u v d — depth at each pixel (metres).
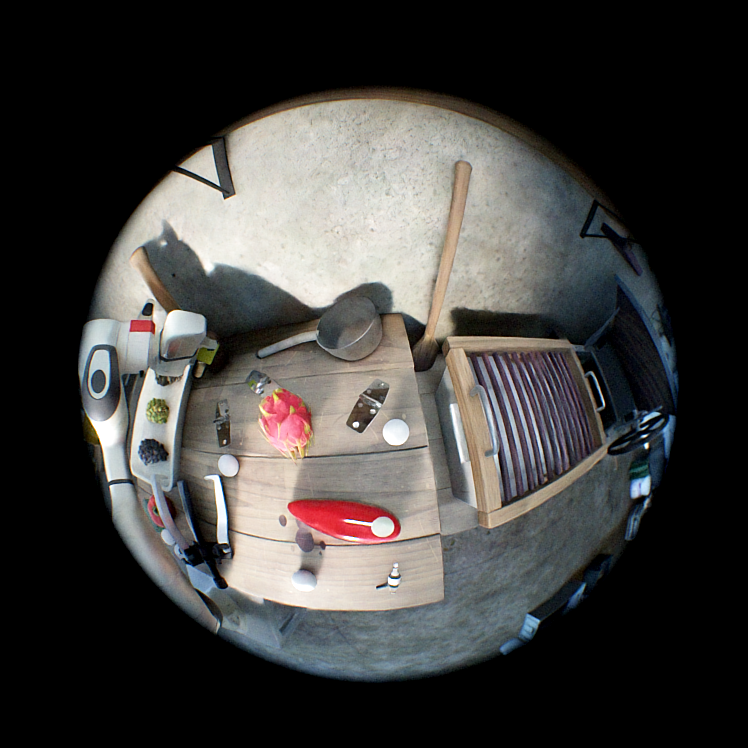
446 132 0.097
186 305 0.314
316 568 0.224
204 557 0.141
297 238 0.274
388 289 0.417
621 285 0.189
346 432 0.339
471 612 0.535
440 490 0.467
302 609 0.422
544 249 0.279
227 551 0.195
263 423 0.273
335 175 0.178
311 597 0.189
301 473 0.303
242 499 0.269
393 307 0.470
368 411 0.355
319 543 0.248
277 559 0.223
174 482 0.234
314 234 0.274
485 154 0.121
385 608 0.185
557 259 0.292
